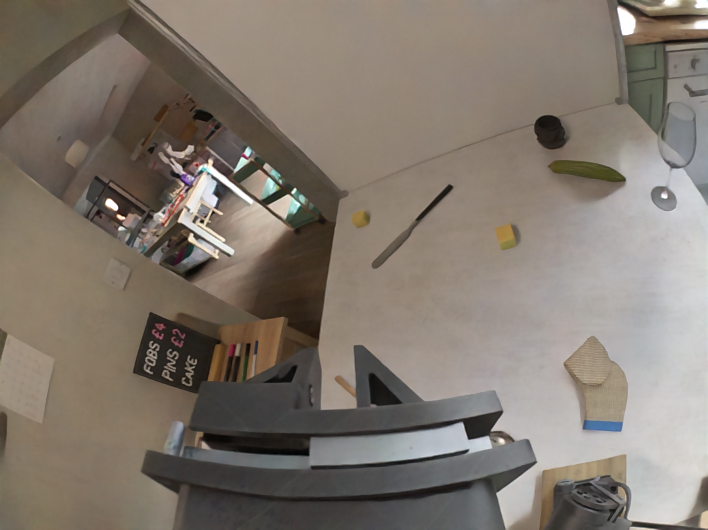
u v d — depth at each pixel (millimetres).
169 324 828
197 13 446
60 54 511
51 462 373
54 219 565
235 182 1953
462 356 527
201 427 65
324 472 57
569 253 486
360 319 710
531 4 392
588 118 572
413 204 793
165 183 5290
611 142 507
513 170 652
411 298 657
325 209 2133
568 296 455
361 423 68
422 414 69
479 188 689
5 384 329
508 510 333
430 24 493
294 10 476
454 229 677
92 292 665
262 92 670
